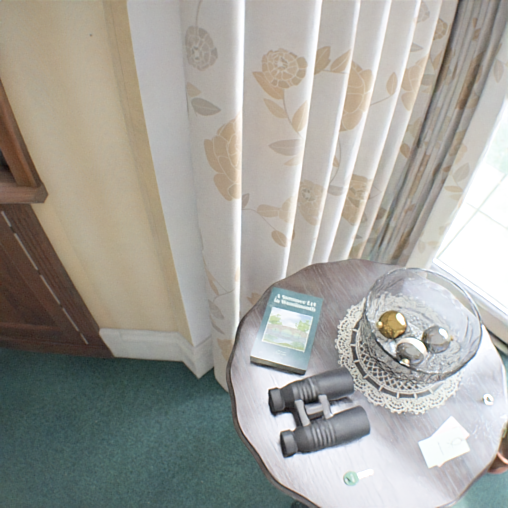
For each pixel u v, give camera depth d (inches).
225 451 46.80
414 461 23.54
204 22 16.86
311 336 28.75
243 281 39.68
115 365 53.71
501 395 26.54
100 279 40.67
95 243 35.99
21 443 44.98
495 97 32.29
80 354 53.80
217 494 43.21
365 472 23.03
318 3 18.12
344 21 20.66
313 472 23.14
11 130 24.78
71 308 44.04
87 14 19.52
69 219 33.39
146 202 31.30
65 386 51.01
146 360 54.54
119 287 41.80
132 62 20.39
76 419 48.08
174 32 20.61
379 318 27.49
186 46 18.84
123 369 53.40
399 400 26.38
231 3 15.45
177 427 48.52
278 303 30.56
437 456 23.63
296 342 28.38
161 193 28.29
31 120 25.18
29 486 41.41
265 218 31.42
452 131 38.08
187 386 52.35
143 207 32.27
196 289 40.19
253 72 22.80
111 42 20.85
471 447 24.00
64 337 50.34
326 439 23.05
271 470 23.17
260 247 34.55
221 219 26.69
